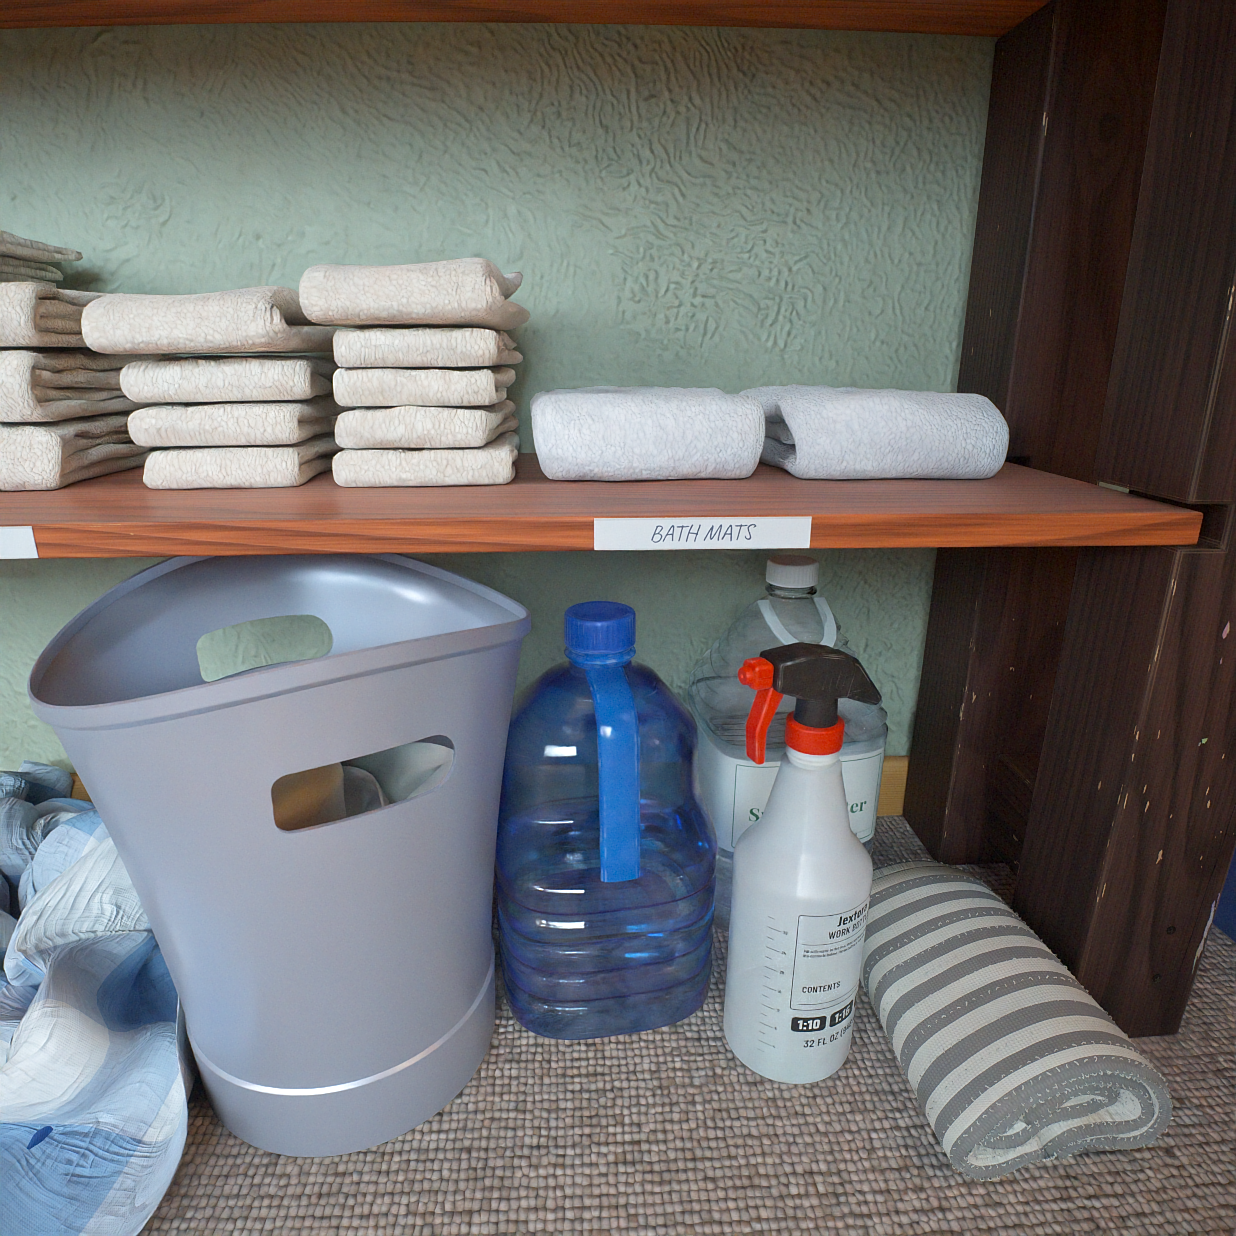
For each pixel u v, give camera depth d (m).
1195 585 0.437
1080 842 0.521
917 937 0.549
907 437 0.506
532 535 0.416
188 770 0.351
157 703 0.330
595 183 0.638
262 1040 0.431
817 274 0.668
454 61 0.607
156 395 0.480
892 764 0.806
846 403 0.512
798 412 0.516
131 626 0.495
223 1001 0.423
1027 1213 0.431
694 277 0.664
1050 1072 0.429
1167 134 0.427
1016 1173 0.454
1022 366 0.597
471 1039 0.508
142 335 0.447
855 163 0.643
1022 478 0.545
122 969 0.528
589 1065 0.530
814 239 0.659
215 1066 0.459
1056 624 0.665
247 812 0.363
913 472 0.525
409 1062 0.465
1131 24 0.527
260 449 0.497
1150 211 0.443
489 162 0.630
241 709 0.339
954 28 0.584
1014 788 0.673
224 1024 0.433
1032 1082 0.430
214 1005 0.428
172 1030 0.517
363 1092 0.453
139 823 0.374
